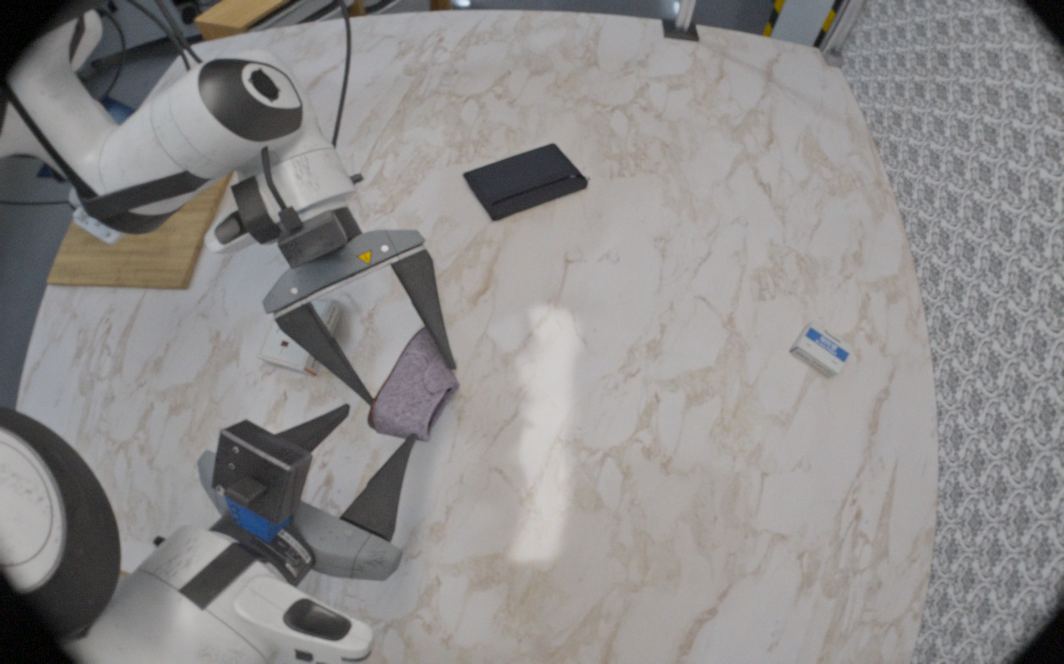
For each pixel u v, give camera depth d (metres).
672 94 0.723
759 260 0.621
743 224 0.639
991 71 0.390
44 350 0.561
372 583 0.480
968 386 0.493
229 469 0.218
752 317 0.593
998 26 0.344
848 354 0.552
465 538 0.503
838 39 0.740
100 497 0.135
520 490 0.522
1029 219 0.385
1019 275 0.409
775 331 0.588
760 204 0.651
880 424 0.546
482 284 0.603
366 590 0.477
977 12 0.370
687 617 0.470
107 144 0.272
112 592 0.116
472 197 0.646
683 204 0.647
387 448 0.535
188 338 0.574
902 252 0.633
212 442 0.529
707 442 0.541
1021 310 0.406
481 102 0.709
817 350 0.554
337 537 0.276
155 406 0.541
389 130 0.689
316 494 0.514
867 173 0.683
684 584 0.485
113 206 0.286
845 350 0.554
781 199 0.656
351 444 0.535
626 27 0.789
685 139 0.688
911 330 0.591
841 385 0.564
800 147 0.694
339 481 0.520
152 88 1.921
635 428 0.547
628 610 0.475
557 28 0.783
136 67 2.019
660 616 0.472
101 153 0.270
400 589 0.479
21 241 1.601
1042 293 0.372
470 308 0.593
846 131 0.714
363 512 0.306
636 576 0.489
